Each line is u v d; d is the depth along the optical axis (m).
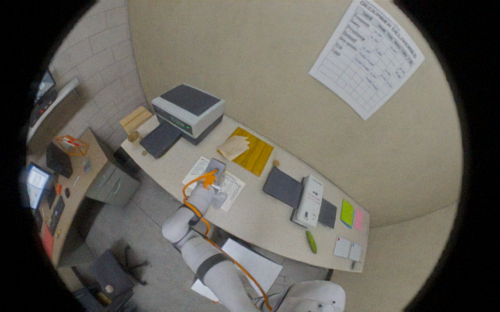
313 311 0.053
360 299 0.418
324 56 0.333
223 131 0.831
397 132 0.323
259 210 0.639
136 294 0.517
